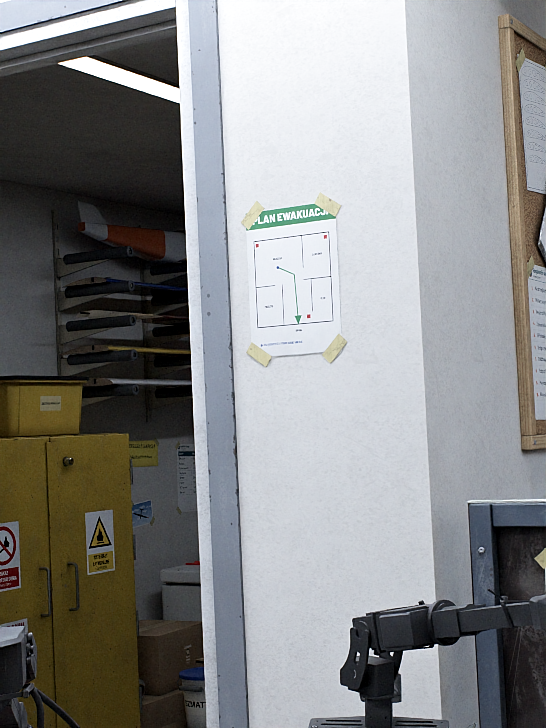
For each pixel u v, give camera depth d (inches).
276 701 73.52
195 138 76.83
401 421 69.89
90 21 81.36
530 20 87.58
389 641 52.52
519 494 80.11
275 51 74.40
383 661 55.56
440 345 71.38
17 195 195.20
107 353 195.26
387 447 70.29
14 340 192.58
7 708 45.24
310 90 73.17
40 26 83.45
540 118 86.32
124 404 214.09
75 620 171.81
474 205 76.92
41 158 179.16
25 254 195.87
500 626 49.34
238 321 75.32
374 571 70.54
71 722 44.06
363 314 71.19
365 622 54.88
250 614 74.51
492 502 68.33
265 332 74.33
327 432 72.19
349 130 71.85
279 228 73.98
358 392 71.25
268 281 74.29
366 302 71.11
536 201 84.72
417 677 69.12
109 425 210.38
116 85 143.52
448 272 72.97
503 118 81.90
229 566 75.03
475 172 77.39
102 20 80.88
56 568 168.99
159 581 219.09
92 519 176.10
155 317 201.08
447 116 74.31
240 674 74.50
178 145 174.97
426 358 69.70
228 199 75.84
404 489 69.72
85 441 175.95
